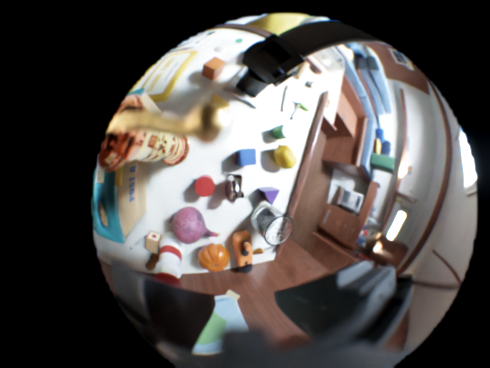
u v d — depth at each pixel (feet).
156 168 0.380
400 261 3.650
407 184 3.796
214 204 0.729
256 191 0.910
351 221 5.255
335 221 5.974
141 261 0.371
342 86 2.005
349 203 5.467
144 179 0.320
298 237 6.079
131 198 0.213
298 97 0.750
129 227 0.194
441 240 1.355
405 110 2.039
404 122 2.453
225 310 0.573
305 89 0.739
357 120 3.328
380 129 2.848
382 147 3.612
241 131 0.646
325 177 5.592
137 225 0.346
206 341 0.265
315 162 4.716
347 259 5.280
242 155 0.612
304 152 1.059
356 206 5.143
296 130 0.900
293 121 0.842
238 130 0.630
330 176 5.863
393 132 3.403
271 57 0.188
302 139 0.981
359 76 1.358
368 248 6.211
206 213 0.709
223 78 0.369
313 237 7.205
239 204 0.858
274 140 0.823
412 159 3.155
